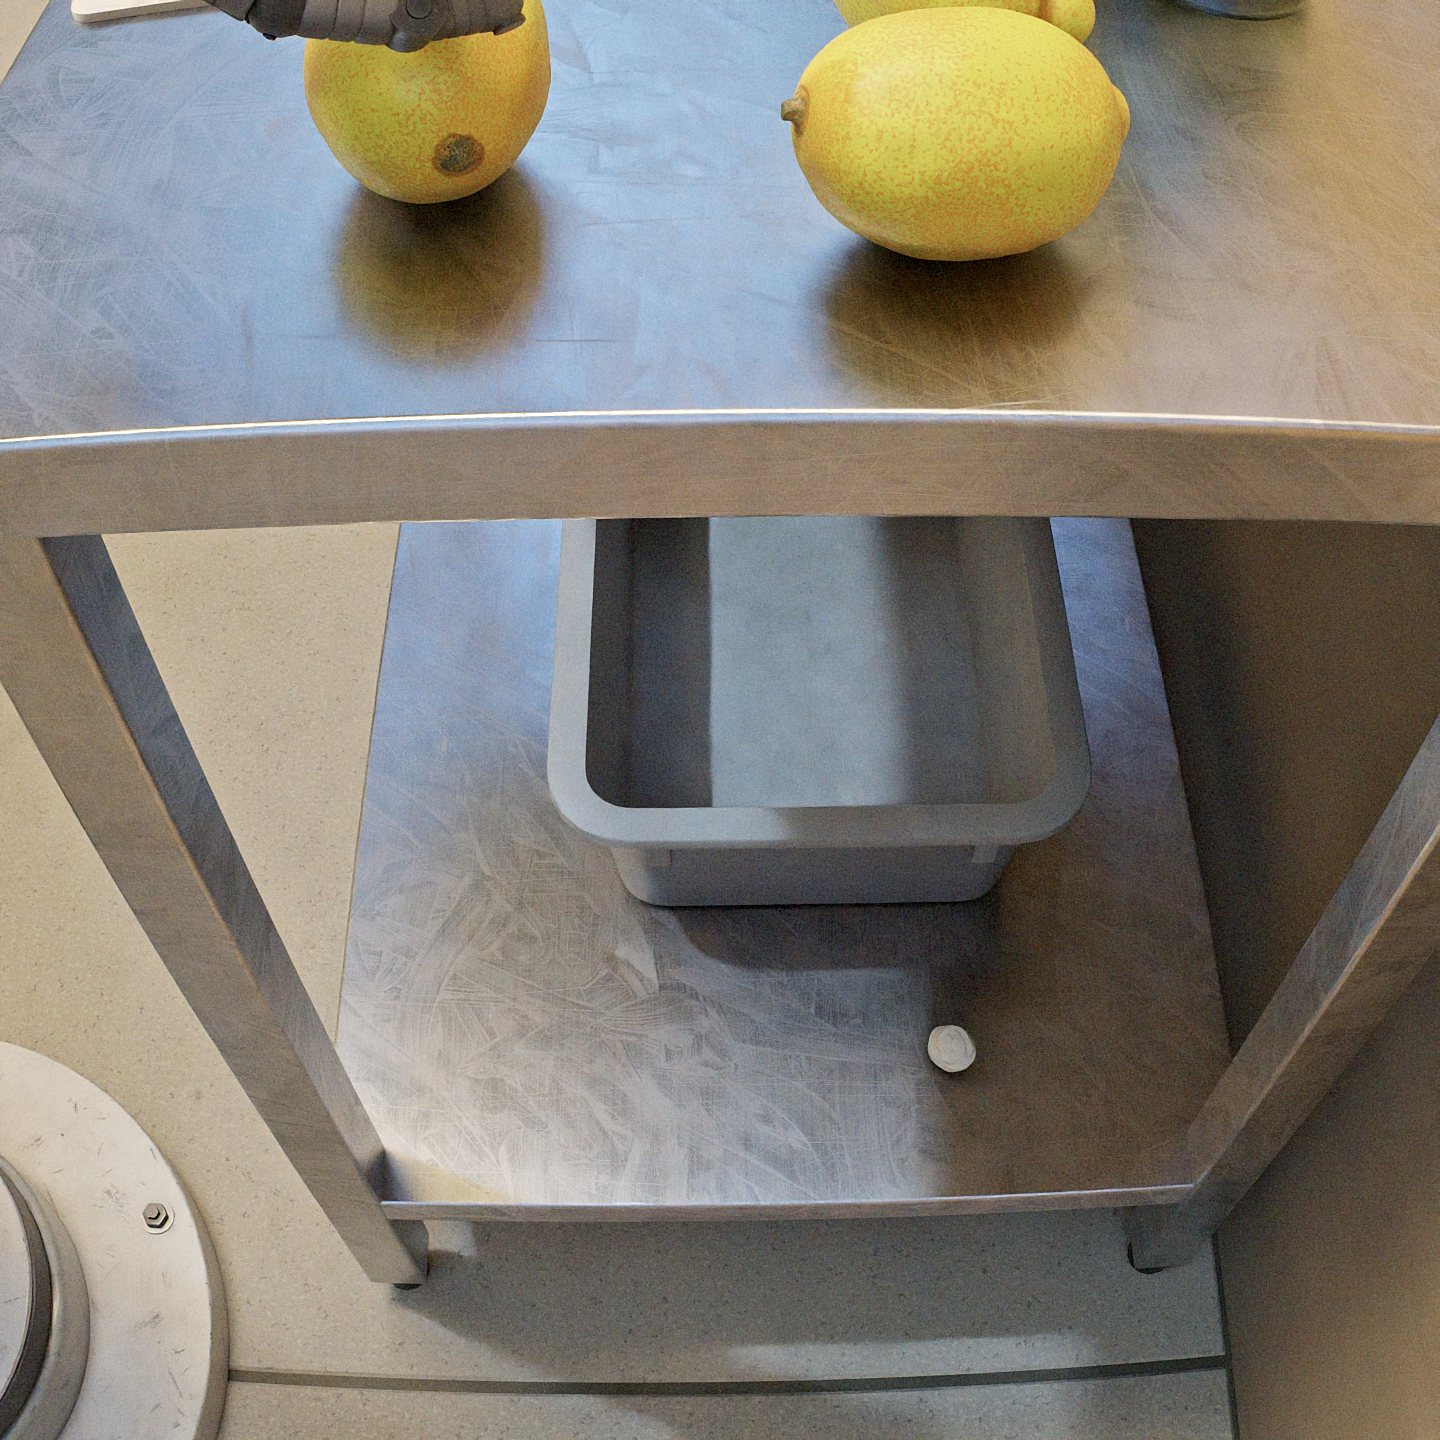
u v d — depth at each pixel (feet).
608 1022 3.394
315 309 1.463
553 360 1.420
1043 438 1.403
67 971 4.162
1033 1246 3.783
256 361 1.424
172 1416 3.367
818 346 1.432
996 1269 3.752
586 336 1.438
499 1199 3.175
